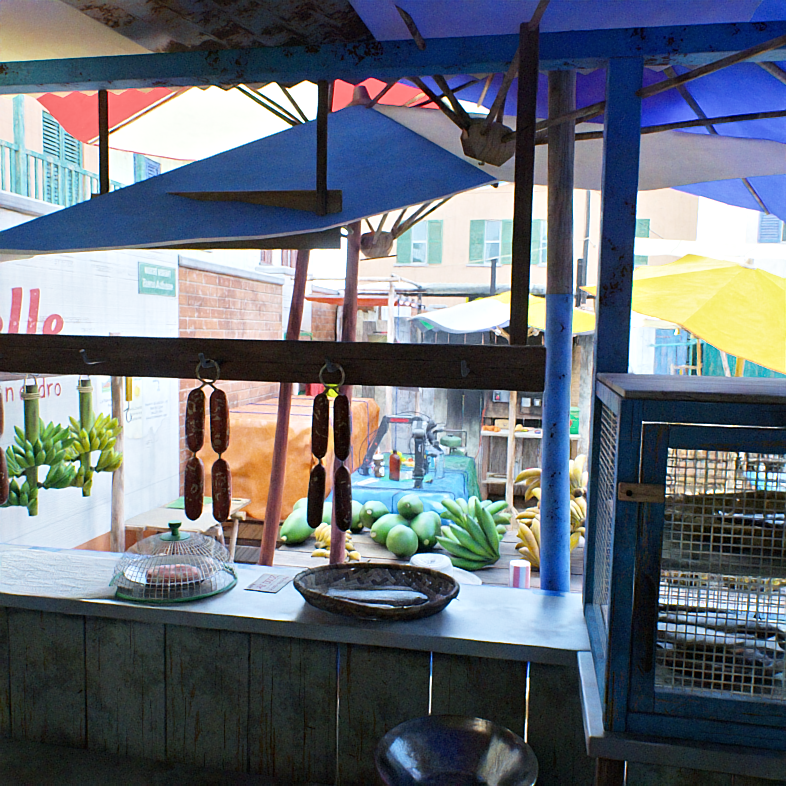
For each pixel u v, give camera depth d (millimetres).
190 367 1218
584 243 7559
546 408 1472
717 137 1843
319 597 1294
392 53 1350
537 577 2682
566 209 1426
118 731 1517
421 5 1245
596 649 1134
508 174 1524
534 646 1210
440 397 8061
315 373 1178
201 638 1462
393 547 2809
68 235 1309
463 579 2620
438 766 1140
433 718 1186
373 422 6260
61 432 2906
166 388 4483
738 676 999
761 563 907
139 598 1354
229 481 1170
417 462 4649
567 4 1245
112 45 1513
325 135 1434
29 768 1462
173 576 1429
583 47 1286
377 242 2353
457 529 2715
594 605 1286
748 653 1084
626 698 942
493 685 1356
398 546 2799
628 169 1287
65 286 3486
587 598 1330
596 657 1108
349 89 2747
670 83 1231
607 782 956
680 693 932
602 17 1286
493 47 1315
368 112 2153
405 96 2784
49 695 1542
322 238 1465
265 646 1437
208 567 1516
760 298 4776
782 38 1104
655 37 1262
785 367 4327
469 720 1184
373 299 6571
